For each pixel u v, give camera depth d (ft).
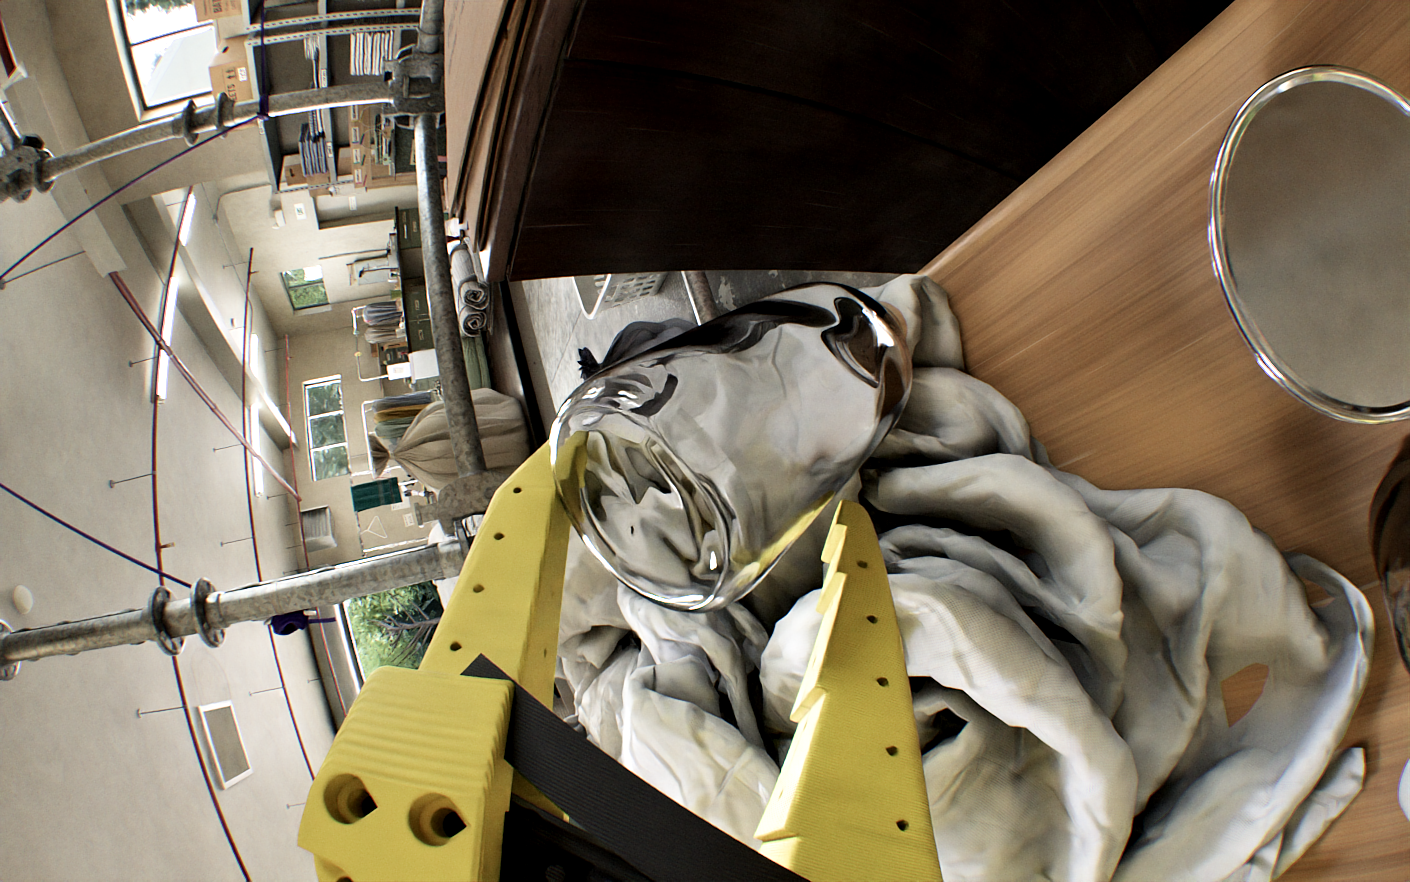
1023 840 0.382
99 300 6.579
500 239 1.534
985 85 1.348
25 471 3.960
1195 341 0.365
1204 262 0.336
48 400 4.767
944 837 0.430
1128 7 0.943
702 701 0.687
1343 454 0.224
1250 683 0.312
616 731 1.238
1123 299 0.431
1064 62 1.241
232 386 15.962
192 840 5.434
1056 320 0.511
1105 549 0.392
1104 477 0.489
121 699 5.287
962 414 0.588
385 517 24.015
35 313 4.261
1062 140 1.732
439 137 4.215
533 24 0.914
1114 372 0.459
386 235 21.462
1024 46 1.167
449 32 1.696
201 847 5.595
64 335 5.279
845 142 1.539
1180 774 0.348
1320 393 0.183
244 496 15.800
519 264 1.650
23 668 2.918
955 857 0.409
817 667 0.222
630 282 6.006
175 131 2.221
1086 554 0.406
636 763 0.674
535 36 0.913
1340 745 0.182
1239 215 0.215
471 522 4.028
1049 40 1.136
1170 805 0.345
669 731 0.610
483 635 0.214
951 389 0.599
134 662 6.179
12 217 3.154
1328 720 0.188
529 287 12.008
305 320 24.075
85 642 1.432
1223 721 0.336
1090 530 0.404
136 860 3.522
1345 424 0.220
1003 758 0.435
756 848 0.548
